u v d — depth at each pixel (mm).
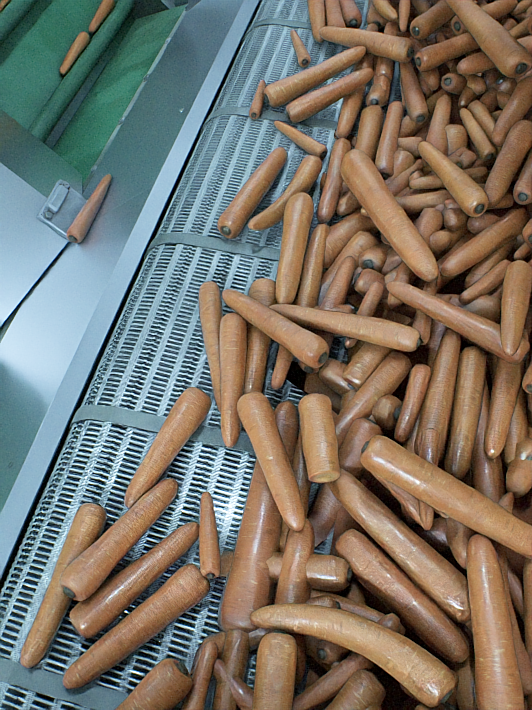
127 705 494
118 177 1081
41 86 1430
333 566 548
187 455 663
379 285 720
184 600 555
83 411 696
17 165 1015
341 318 670
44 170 1098
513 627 508
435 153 789
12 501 669
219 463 653
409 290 668
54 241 1036
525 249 724
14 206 994
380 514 568
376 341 653
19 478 684
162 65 1356
